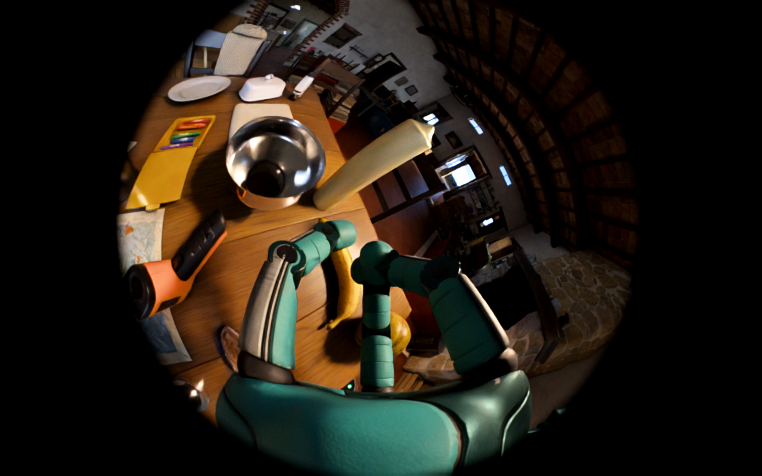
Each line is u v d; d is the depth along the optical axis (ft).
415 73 10.135
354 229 0.346
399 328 0.571
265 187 0.590
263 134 0.436
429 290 0.179
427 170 2.263
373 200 5.952
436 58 6.447
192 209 0.170
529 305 2.577
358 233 1.036
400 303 1.082
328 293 0.687
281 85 0.575
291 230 0.660
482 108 9.997
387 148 0.529
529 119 3.576
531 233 10.833
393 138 0.503
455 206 12.433
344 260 0.731
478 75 4.937
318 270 0.701
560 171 2.751
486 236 18.611
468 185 18.490
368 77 11.514
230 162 0.290
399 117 9.005
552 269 2.744
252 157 0.444
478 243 10.384
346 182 0.673
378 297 0.275
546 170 4.914
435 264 0.202
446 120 17.403
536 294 2.189
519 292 4.696
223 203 0.359
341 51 4.713
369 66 8.023
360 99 11.425
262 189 0.573
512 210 15.359
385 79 10.874
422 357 3.550
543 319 1.067
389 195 7.163
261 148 0.474
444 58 5.796
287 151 0.598
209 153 0.238
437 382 2.668
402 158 0.557
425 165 2.266
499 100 5.444
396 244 6.055
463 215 20.132
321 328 0.554
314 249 0.221
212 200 0.296
